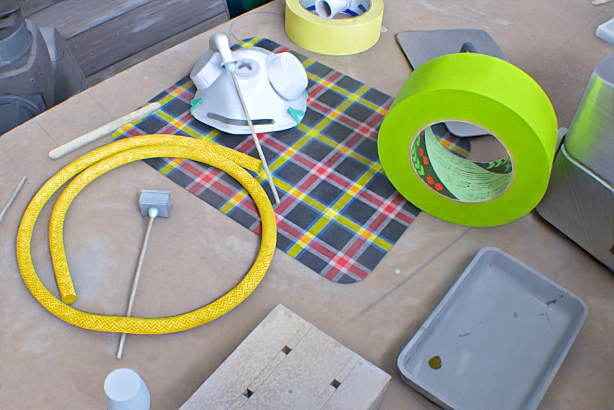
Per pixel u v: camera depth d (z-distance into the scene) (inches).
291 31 25.47
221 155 20.35
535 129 15.76
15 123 25.94
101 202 19.10
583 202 17.79
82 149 20.65
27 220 17.89
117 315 16.43
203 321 16.23
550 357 16.20
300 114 21.95
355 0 26.74
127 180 19.80
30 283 16.41
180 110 22.19
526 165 16.60
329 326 16.69
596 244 18.11
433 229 19.23
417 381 14.87
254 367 13.93
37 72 26.62
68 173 19.40
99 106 22.21
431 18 27.80
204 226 18.73
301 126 21.98
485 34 26.79
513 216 18.14
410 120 17.23
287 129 21.83
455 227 19.34
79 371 15.20
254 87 20.43
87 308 16.50
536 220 19.77
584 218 18.03
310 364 14.08
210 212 19.12
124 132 21.25
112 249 17.91
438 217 19.52
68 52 33.55
